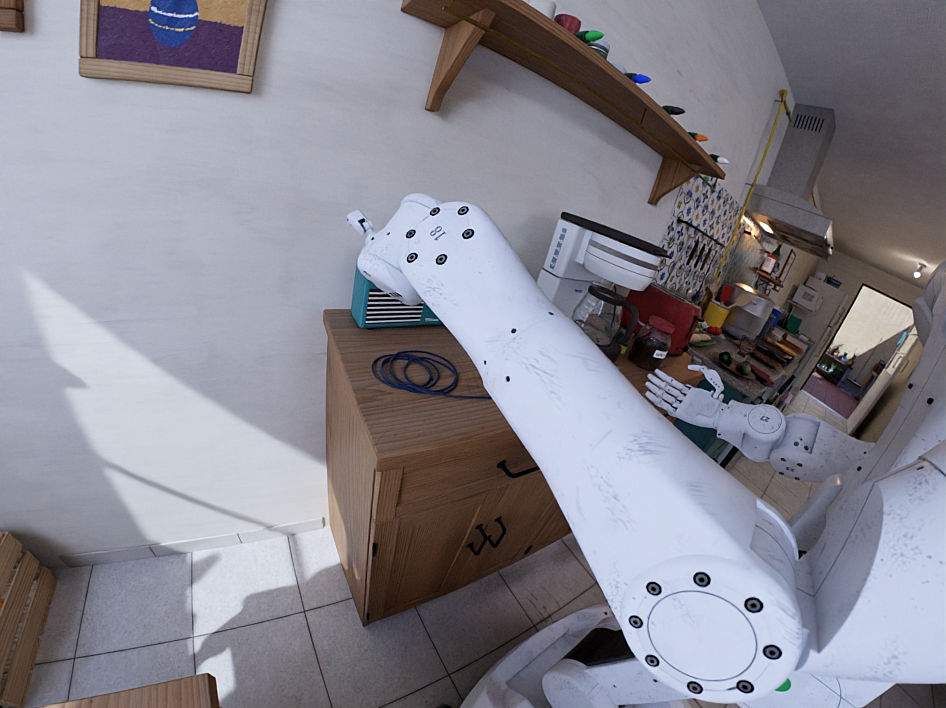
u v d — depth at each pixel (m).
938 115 0.729
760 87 1.095
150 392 0.578
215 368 0.645
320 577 0.944
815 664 0.076
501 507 0.735
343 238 0.665
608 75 0.544
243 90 0.411
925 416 0.165
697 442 1.161
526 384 0.197
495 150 0.726
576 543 1.333
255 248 0.578
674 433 0.168
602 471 0.159
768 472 2.138
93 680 0.424
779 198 1.354
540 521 0.952
